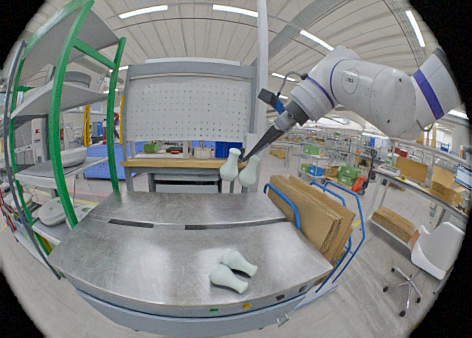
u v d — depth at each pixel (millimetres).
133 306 214
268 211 605
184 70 674
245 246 395
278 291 236
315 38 2112
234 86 775
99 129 6954
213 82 748
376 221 1151
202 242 401
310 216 478
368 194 2558
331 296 606
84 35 244
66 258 167
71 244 222
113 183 691
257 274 292
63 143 3817
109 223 390
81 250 226
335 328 320
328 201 535
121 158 2353
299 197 560
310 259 321
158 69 640
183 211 562
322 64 196
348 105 163
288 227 488
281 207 700
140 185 2515
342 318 371
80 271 164
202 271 295
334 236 398
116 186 703
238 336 443
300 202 550
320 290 650
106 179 2555
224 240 418
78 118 4951
